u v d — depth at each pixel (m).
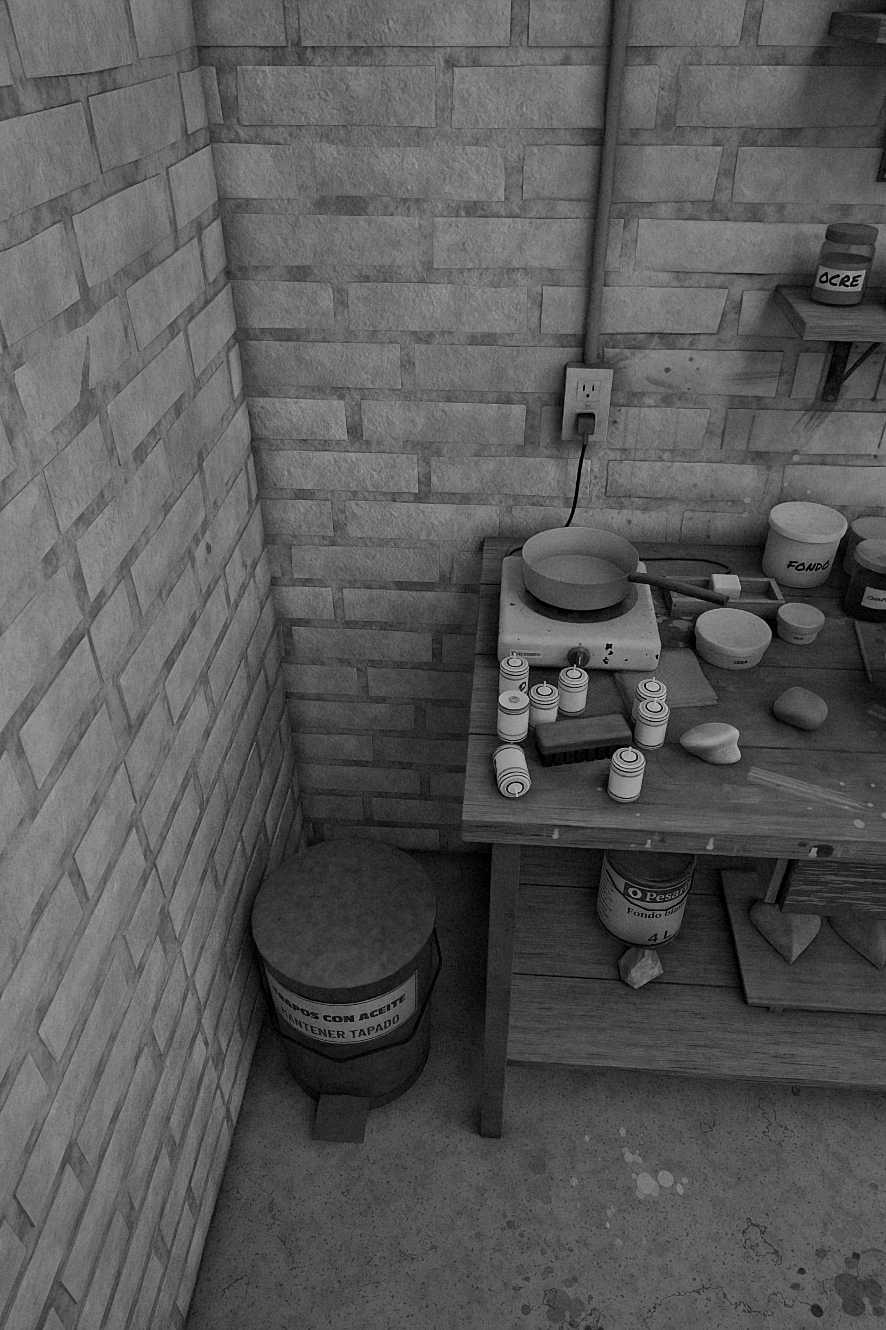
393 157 1.305
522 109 1.257
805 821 1.098
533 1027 1.606
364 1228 1.533
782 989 1.632
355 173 1.321
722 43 1.197
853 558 1.527
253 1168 1.610
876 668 1.340
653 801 1.125
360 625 1.804
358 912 1.523
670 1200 1.567
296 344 1.475
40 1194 0.931
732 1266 1.487
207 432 1.344
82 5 0.913
